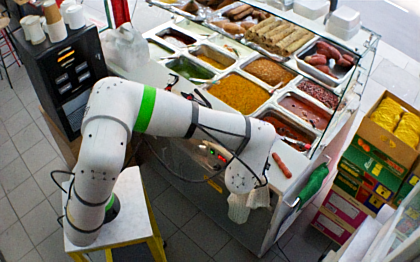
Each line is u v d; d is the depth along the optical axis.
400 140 1.147
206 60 1.987
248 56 1.877
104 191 0.718
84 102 1.881
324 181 2.130
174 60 1.889
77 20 1.411
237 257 1.968
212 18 1.617
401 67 3.339
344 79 1.234
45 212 2.168
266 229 1.568
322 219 1.967
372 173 1.256
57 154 2.533
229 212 1.560
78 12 1.384
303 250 1.977
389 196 1.222
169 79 1.579
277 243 2.015
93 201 0.744
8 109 2.933
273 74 1.799
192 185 1.945
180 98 0.843
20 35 1.467
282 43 1.339
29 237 2.022
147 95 0.790
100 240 1.132
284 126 1.582
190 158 1.737
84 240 0.901
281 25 1.430
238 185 0.945
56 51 1.361
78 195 0.746
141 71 1.749
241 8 1.653
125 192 1.274
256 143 0.907
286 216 1.654
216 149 1.480
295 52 1.352
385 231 1.024
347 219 1.776
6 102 3.011
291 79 1.813
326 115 1.586
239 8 1.650
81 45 1.452
